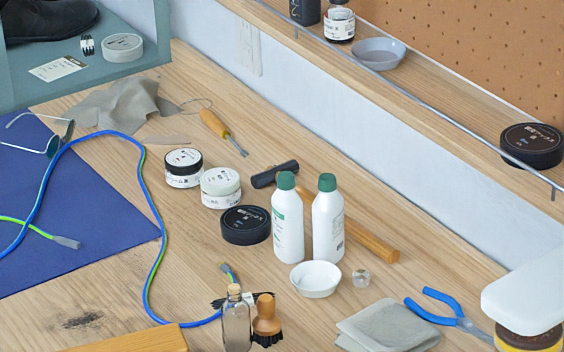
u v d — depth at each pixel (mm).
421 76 1889
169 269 2027
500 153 1668
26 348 1885
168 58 2613
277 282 1988
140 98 2403
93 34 2705
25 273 2027
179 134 2361
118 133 2352
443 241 1992
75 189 2217
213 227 2115
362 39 1993
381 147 2117
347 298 1950
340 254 2023
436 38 1863
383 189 2101
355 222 2072
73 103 2470
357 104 2136
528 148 1669
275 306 1941
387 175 2129
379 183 2116
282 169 2211
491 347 1846
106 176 2255
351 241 2069
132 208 2161
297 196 1981
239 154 2297
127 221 2130
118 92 2420
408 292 1956
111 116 2381
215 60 2509
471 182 1943
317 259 2015
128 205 2169
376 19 1972
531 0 1672
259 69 2362
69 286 2001
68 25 2684
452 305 1912
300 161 2270
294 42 1997
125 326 1916
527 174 1666
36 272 2028
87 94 2497
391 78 1888
